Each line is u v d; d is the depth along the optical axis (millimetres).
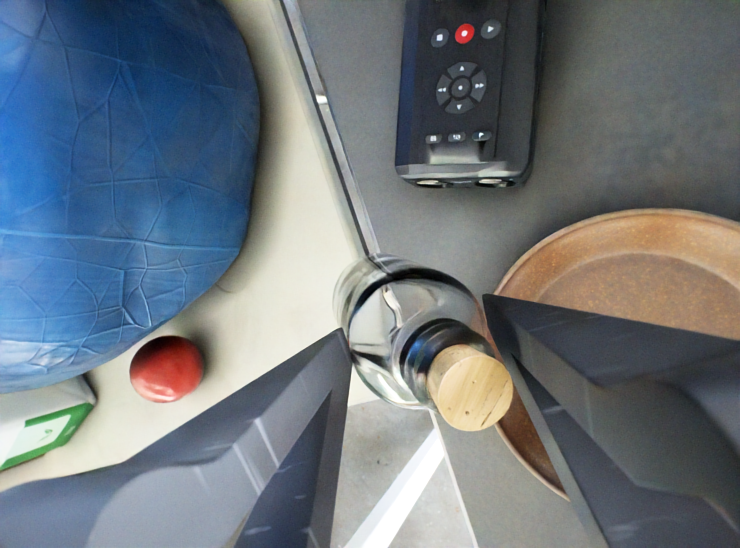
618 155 204
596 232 195
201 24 266
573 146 212
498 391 76
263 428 63
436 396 75
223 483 52
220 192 279
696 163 191
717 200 188
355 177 268
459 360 75
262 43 333
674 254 191
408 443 1058
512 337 80
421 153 209
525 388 80
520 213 225
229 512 52
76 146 208
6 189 189
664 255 193
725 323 185
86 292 240
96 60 200
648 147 198
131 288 268
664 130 195
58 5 192
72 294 235
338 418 91
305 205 322
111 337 271
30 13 185
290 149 325
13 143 186
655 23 195
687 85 191
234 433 59
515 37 188
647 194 199
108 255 241
